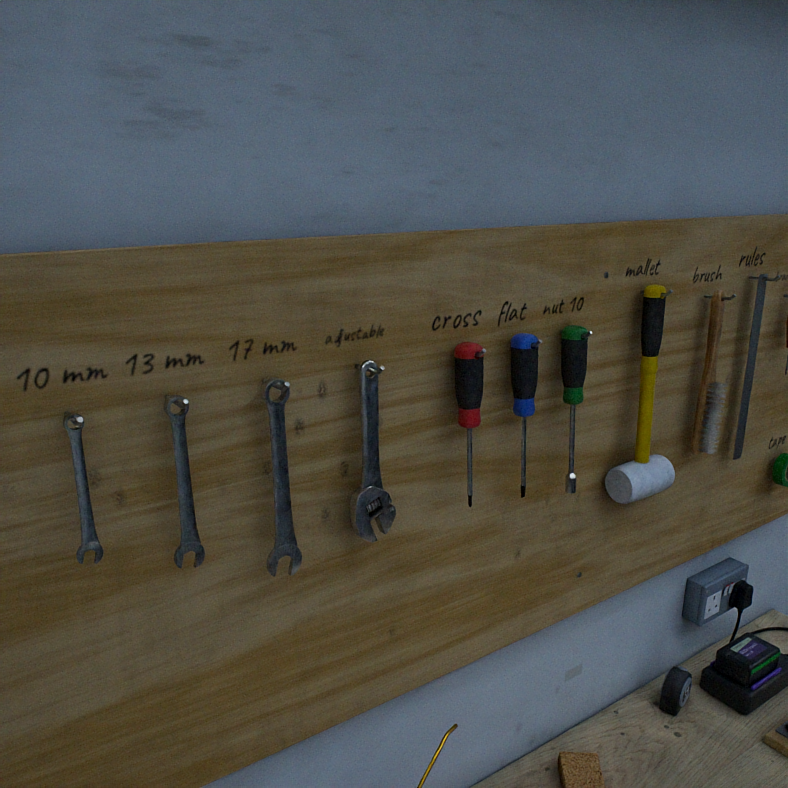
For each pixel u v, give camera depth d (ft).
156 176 2.256
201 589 2.573
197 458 2.445
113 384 2.230
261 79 2.368
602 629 4.260
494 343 3.084
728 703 4.451
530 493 3.445
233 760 2.833
